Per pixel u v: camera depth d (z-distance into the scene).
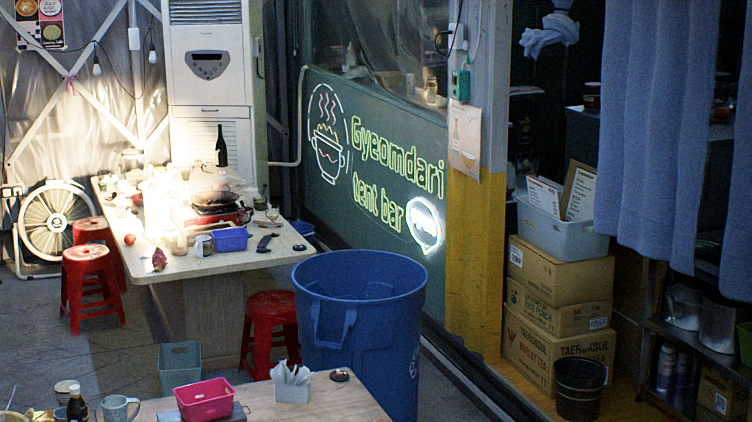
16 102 7.917
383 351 4.014
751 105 2.810
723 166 3.856
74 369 5.116
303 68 6.404
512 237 4.240
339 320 3.975
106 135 8.176
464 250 4.529
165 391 4.560
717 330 3.527
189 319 4.915
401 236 5.222
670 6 3.078
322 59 6.872
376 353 4.011
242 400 3.213
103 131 8.160
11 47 7.787
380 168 5.405
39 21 6.425
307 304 4.076
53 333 5.577
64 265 5.538
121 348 5.333
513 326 4.299
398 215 5.228
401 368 4.082
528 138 7.066
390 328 3.972
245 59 6.099
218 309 4.940
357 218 5.869
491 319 4.328
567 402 3.849
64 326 5.664
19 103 7.925
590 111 4.420
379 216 5.506
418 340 4.160
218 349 5.002
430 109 4.950
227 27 6.072
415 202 4.984
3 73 7.828
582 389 3.794
